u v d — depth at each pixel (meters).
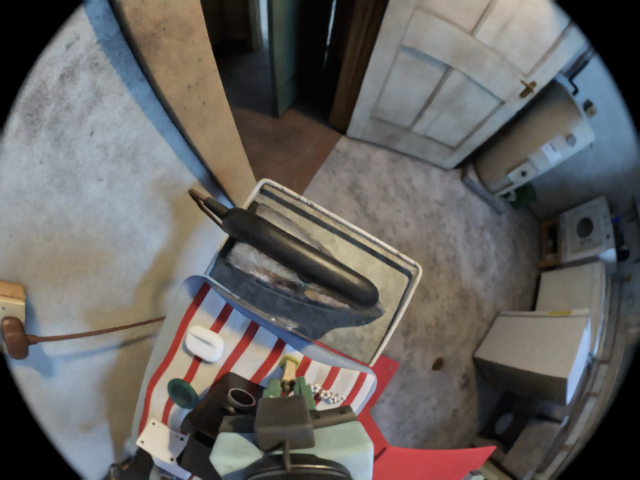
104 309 0.197
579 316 0.431
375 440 0.456
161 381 0.222
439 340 1.117
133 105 0.129
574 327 0.428
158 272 0.327
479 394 1.031
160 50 0.101
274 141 1.309
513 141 0.893
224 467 0.056
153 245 0.285
